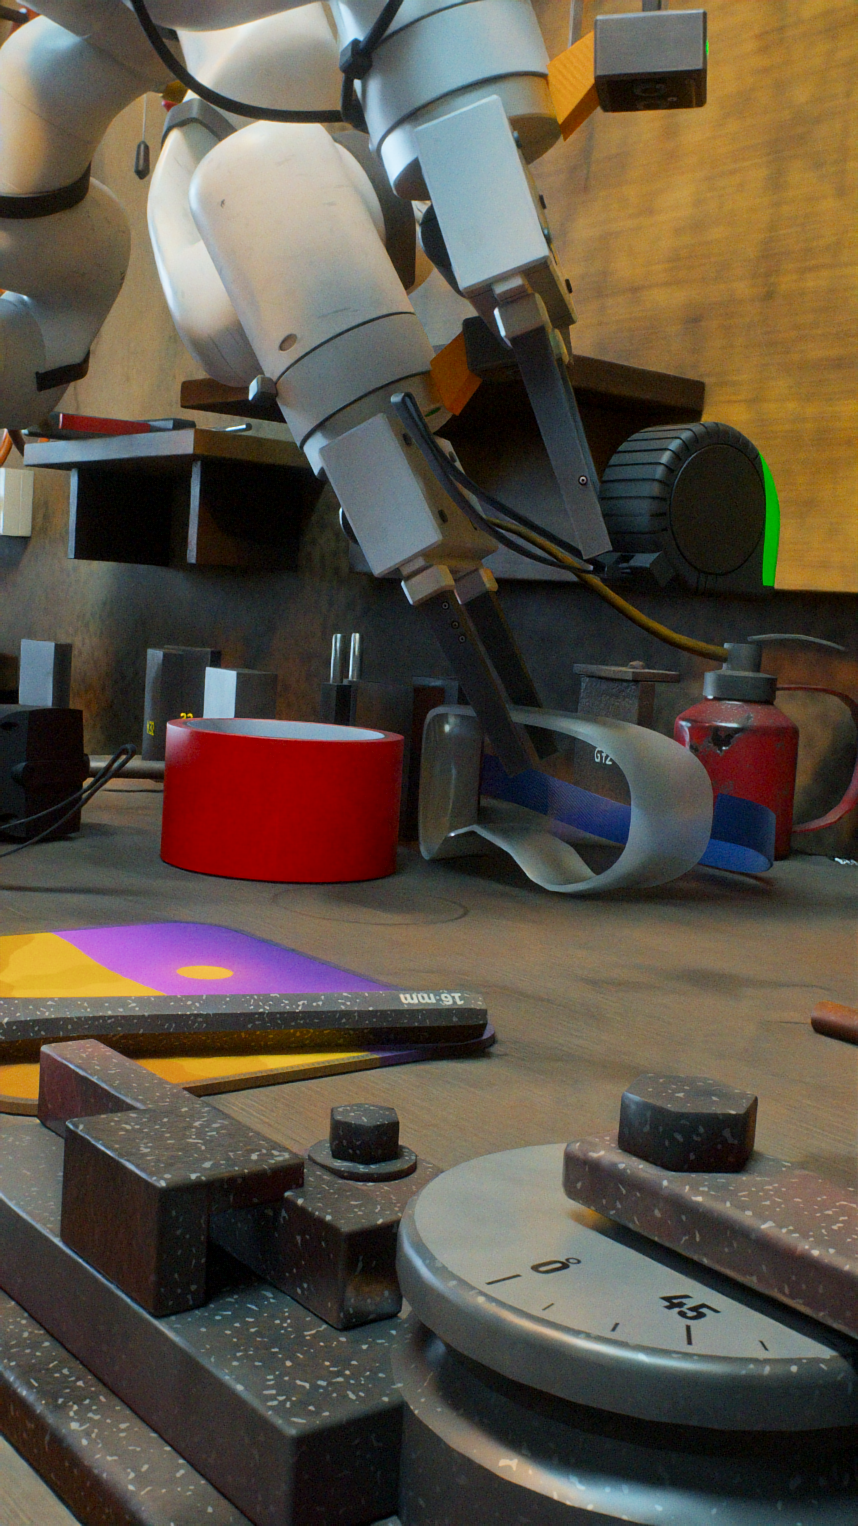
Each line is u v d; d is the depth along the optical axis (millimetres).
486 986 522
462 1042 434
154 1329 210
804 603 935
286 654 1372
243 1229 229
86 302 1209
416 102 600
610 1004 509
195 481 1297
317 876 688
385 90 608
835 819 882
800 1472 175
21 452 1540
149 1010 402
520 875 751
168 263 813
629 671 928
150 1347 211
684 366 964
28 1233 242
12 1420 222
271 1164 220
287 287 709
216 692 876
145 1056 406
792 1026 497
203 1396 200
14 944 521
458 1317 182
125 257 1206
